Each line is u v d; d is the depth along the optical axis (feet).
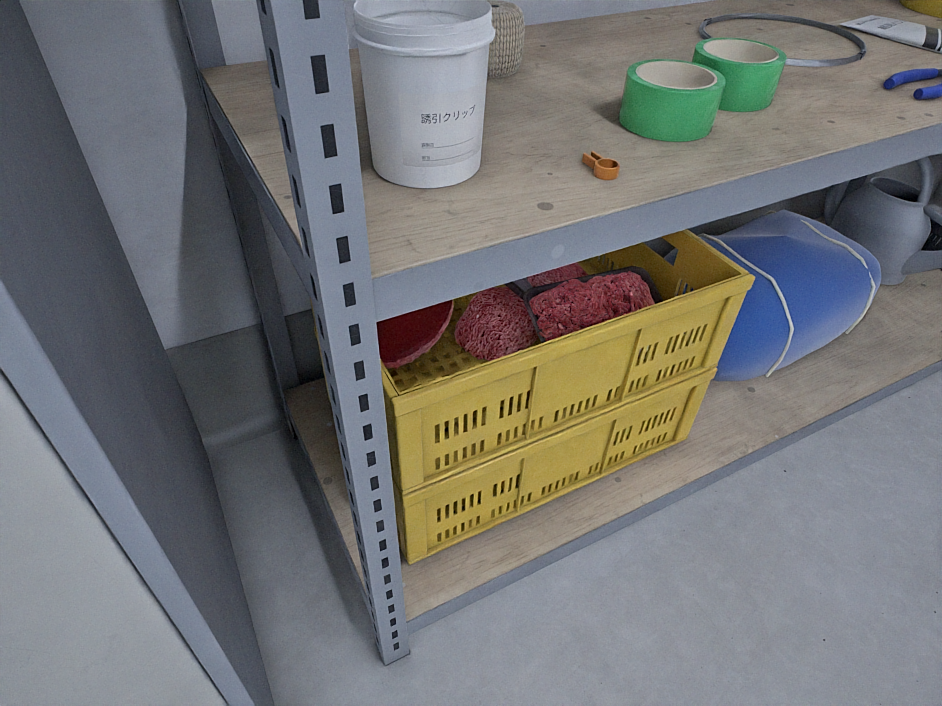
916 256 4.583
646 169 1.969
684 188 1.882
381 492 2.073
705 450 3.568
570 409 2.942
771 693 2.934
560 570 3.368
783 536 3.550
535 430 2.792
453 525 2.978
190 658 1.785
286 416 3.965
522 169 1.951
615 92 2.453
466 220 1.718
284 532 3.500
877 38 3.064
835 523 3.621
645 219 1.855
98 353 1.475
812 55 2.847
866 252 4.246
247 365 3.746
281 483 3.741
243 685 2.036
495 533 3.146
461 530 3.063
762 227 4.298
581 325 3.104
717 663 3.029
